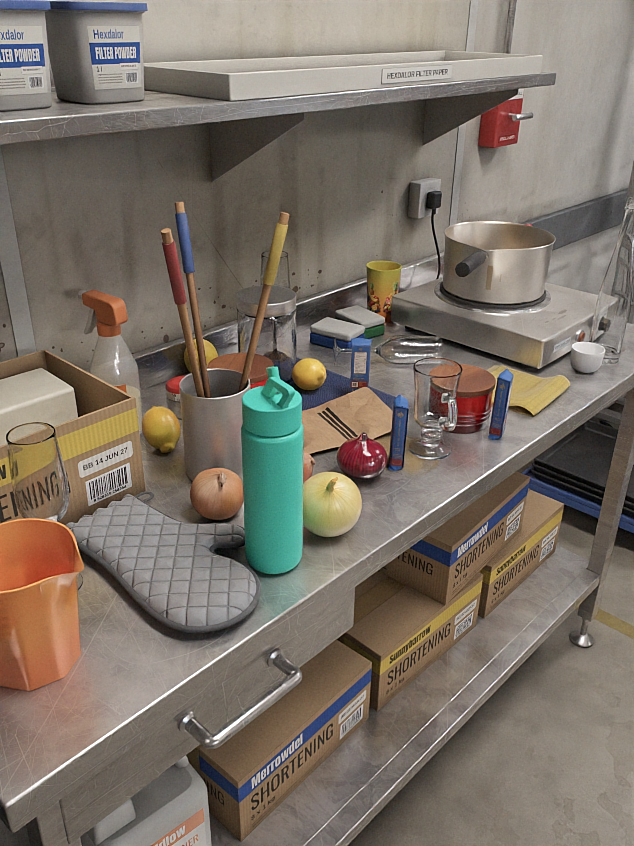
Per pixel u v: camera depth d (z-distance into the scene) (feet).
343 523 3.334
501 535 5.912
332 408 4.474
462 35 5.992
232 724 2.919
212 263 4.926
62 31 3.222
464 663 5.666
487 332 5.190
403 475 3.927
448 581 5.362
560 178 7.908
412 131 5.938
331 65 5.003
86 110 3.148
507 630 5.974
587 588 6.430
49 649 2.612
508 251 5.181
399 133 5.835
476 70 4.807
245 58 4.588
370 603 5.463
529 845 5.308
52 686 2.681
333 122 5.292
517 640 5.882
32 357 3.962
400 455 3.920
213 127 4.534
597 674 6.681
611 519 6.325
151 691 2.666
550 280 8.524
